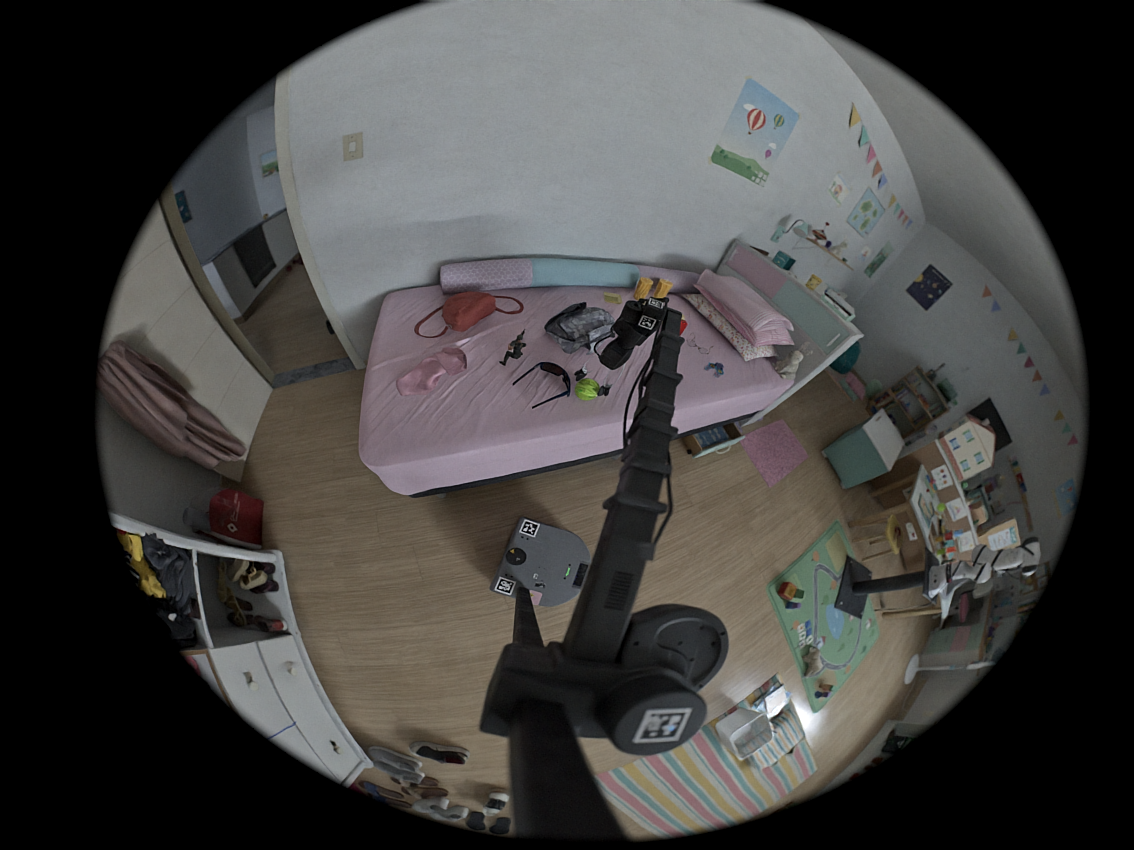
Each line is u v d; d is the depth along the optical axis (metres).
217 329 0.531
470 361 0.844
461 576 0.883
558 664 0.152
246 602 0.354
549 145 0.669
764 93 0.422
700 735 0.497
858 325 2.744
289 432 0.966
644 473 0.305
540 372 0.878
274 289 1.527
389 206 0.667
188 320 0.330
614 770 0.342
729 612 0.976
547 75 0.367
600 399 0.867
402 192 0.641
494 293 1.094
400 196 0.652
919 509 0.928
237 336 0.712
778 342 1.136
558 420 0.787
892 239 1.510
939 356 1.735
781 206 1.141
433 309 0.957
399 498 0.999
